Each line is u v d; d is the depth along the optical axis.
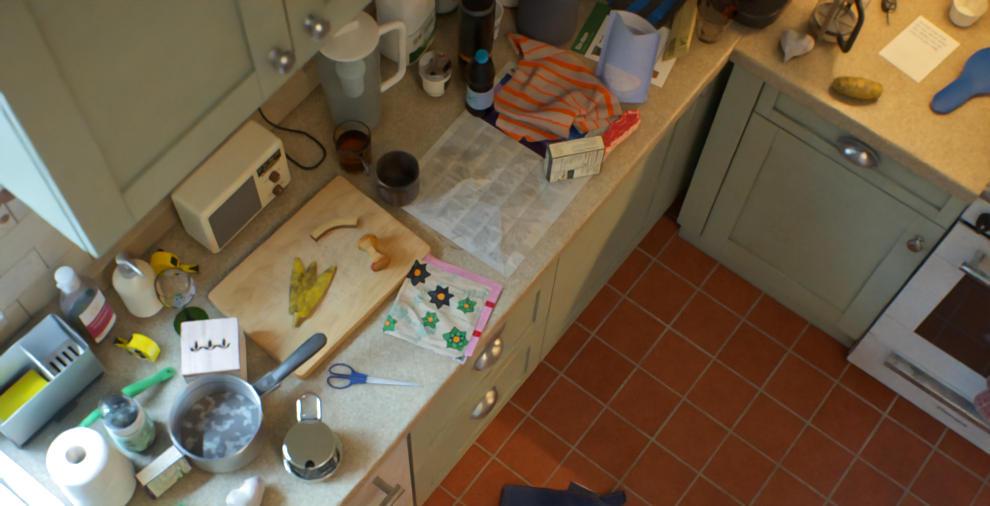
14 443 1.902
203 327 1.937
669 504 2.857
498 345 2.279
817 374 3.012
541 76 2.260
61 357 1.982
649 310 3.083
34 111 1.199
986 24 2.353
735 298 3.102
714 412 2.962
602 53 2.208
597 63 2.295
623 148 2.210
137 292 1.956
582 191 2.168
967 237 2.311
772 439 2.934
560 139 2.216
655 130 2.229
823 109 2.278
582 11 2.350
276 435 1.953
